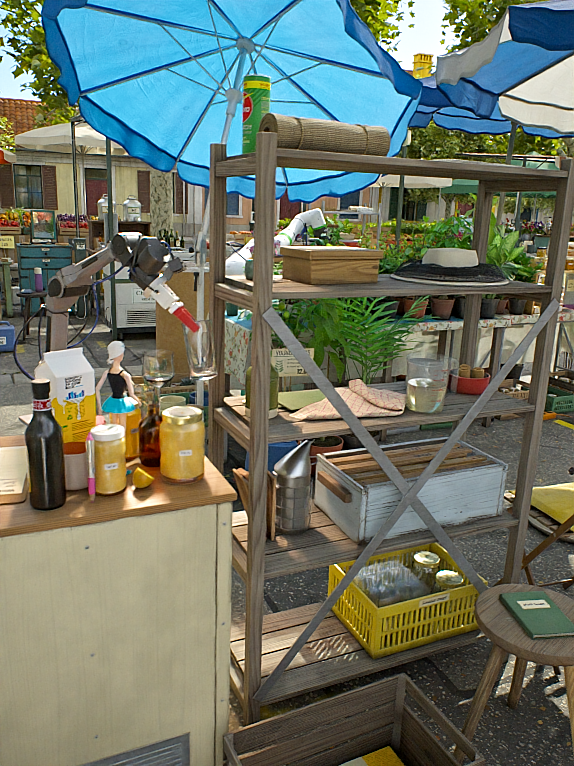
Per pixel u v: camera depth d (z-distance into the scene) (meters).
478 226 2.012
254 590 1.607
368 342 3.416
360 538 1.761
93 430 1.287
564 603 1.673
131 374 5.404
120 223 8.268
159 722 1.410
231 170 1.516
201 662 1.416
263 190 1.359
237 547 1.762
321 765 1.607
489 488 1.917
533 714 1.862
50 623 1.247
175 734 1.436
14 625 1.218
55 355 1.360
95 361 5.770
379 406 1.769
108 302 6.826
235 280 1.638
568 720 1.845
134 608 1.315
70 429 1.373
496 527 1.914
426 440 2.103
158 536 1.296
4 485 1.323
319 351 3.283
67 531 1.215
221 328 1.733
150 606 1.329
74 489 1.317
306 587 2.446
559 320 4.465
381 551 1.751
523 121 3.367
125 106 3.406
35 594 1.220
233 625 2.016
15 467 1.413
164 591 1.333
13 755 1.285
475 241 2.029
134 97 3.359
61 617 1.254
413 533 1.837
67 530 1.215
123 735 1.380
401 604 1.870
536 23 2.060
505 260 4.021
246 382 1.640
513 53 2.796
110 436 1.268
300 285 1.574
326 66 2.978
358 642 1.959
